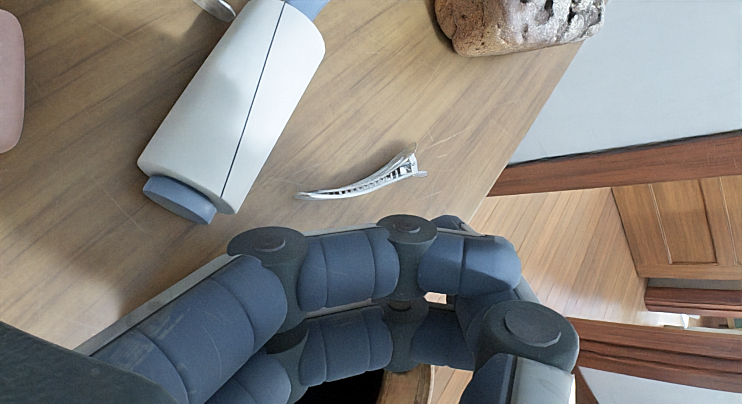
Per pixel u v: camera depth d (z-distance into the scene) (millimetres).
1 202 162
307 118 271
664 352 1485
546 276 2017
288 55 210
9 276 161
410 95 335
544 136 1151
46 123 178
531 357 66
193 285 63
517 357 65
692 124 895
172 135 178
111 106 197
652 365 1481
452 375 1522
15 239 164
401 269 85
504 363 64
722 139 855
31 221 169
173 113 187
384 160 310
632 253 2744
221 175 182
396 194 313
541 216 2048
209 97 187
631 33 855
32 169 172
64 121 183
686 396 1504
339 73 292
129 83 204
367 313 90
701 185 2252
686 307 2648
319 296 77
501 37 315
